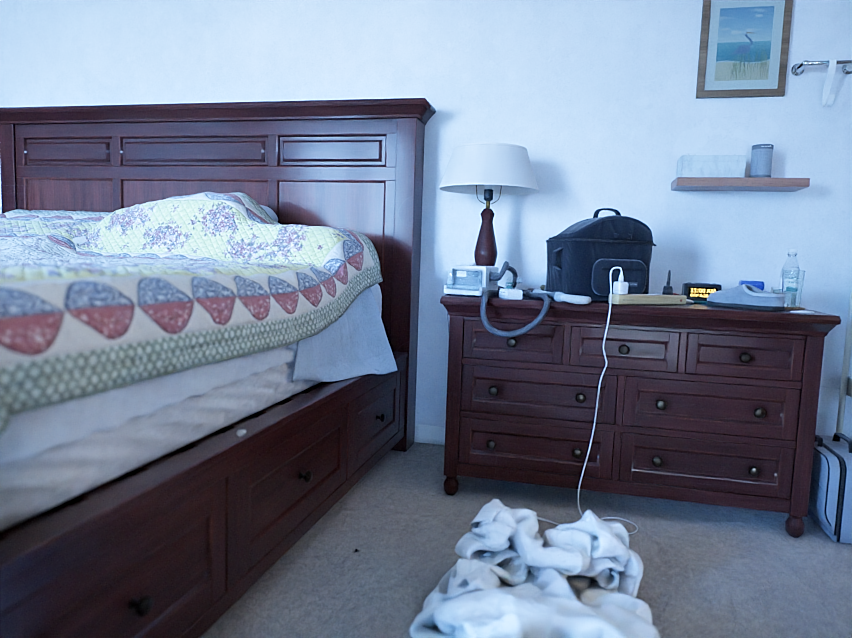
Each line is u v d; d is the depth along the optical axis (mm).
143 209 2458
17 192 3124
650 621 1287
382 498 2231
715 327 2010
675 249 2598
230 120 2815
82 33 3143
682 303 2135
